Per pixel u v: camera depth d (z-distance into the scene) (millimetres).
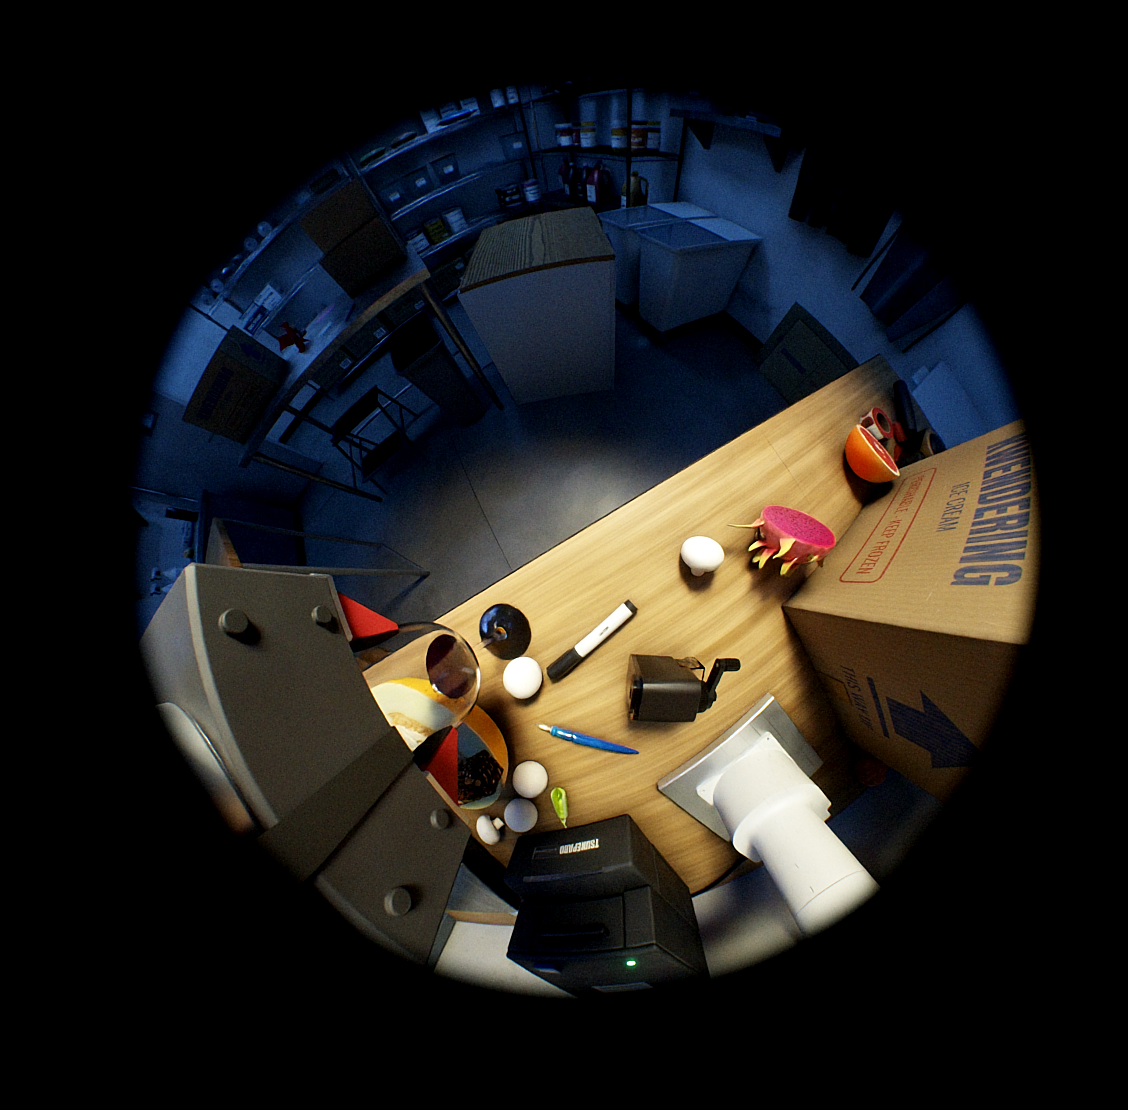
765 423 286
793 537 194
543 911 121
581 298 723
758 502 273
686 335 1340
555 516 1246
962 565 68
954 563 76
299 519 1520
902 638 94
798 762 198
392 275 500
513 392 1248
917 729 80
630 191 723
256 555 983
